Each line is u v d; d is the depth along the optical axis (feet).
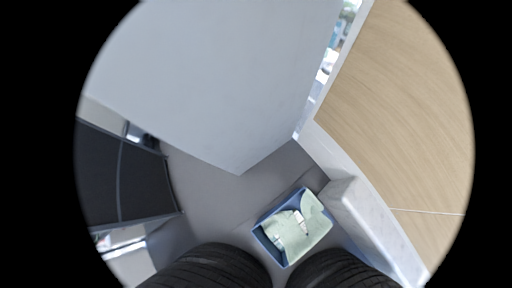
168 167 2.211
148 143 2.230
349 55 0.627
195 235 1.627
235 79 0.541
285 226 1.696
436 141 0.359
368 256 1.293
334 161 1.832
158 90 0.292
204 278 0.664
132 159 1.197
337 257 1.249
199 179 2.163
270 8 0.276
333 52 13.654
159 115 0.370
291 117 1.591
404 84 0.417
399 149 0.689
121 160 0.954
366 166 1.199
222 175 2.244
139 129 2.376
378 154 0.947
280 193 2.147
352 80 0.768
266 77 0.674
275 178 2.277
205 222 1.780
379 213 1.105
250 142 1.371
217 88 0.512
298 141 2.612
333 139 1.534
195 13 0.171
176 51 0.236
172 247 1.408
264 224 1.837
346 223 1.470
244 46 0.397
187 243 1.519
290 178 2.288
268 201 2.069
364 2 0.258
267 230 1.683
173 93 0.355
